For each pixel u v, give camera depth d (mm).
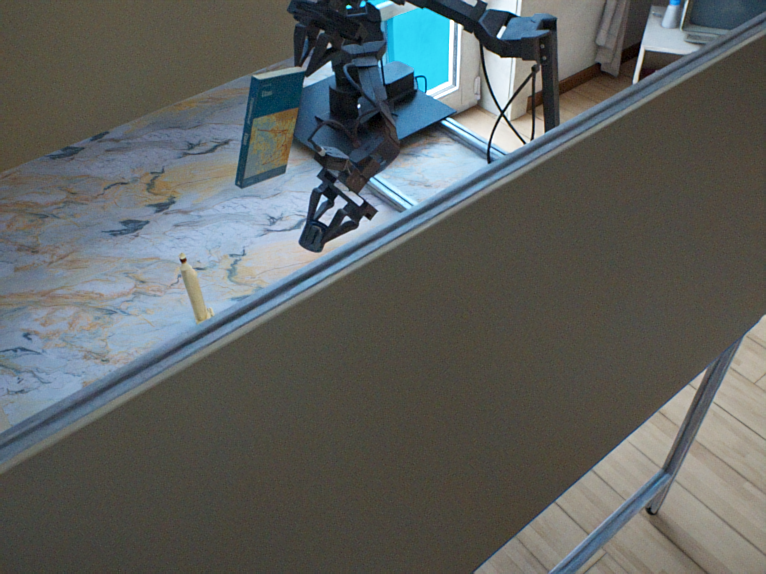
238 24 1970
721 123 693
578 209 599
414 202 1553
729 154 752
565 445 949
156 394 395
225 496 495
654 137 617
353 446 574
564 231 605
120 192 1688
